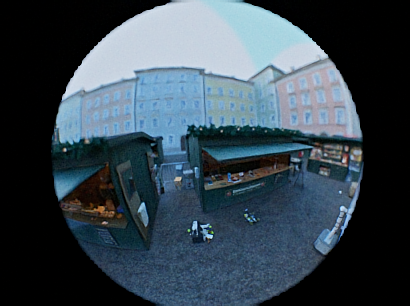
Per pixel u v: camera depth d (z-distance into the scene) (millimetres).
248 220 2274
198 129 2103
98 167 902
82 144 634
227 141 2681
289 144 2887
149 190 2589
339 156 2877
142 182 2184
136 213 1485
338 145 2904
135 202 1563
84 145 615
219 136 2596
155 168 3189
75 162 849
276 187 3678
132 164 1776
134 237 1332
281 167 3679
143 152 2498
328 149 3590
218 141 2609
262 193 3451
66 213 729
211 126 2173
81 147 621
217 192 2855
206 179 2983
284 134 2830
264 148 2249
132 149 1831
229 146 2515
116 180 1145
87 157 940
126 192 1310
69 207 895
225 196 2936
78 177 584
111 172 1105
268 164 5061
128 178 1456
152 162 3193
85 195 2171
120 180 1219
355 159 1856
